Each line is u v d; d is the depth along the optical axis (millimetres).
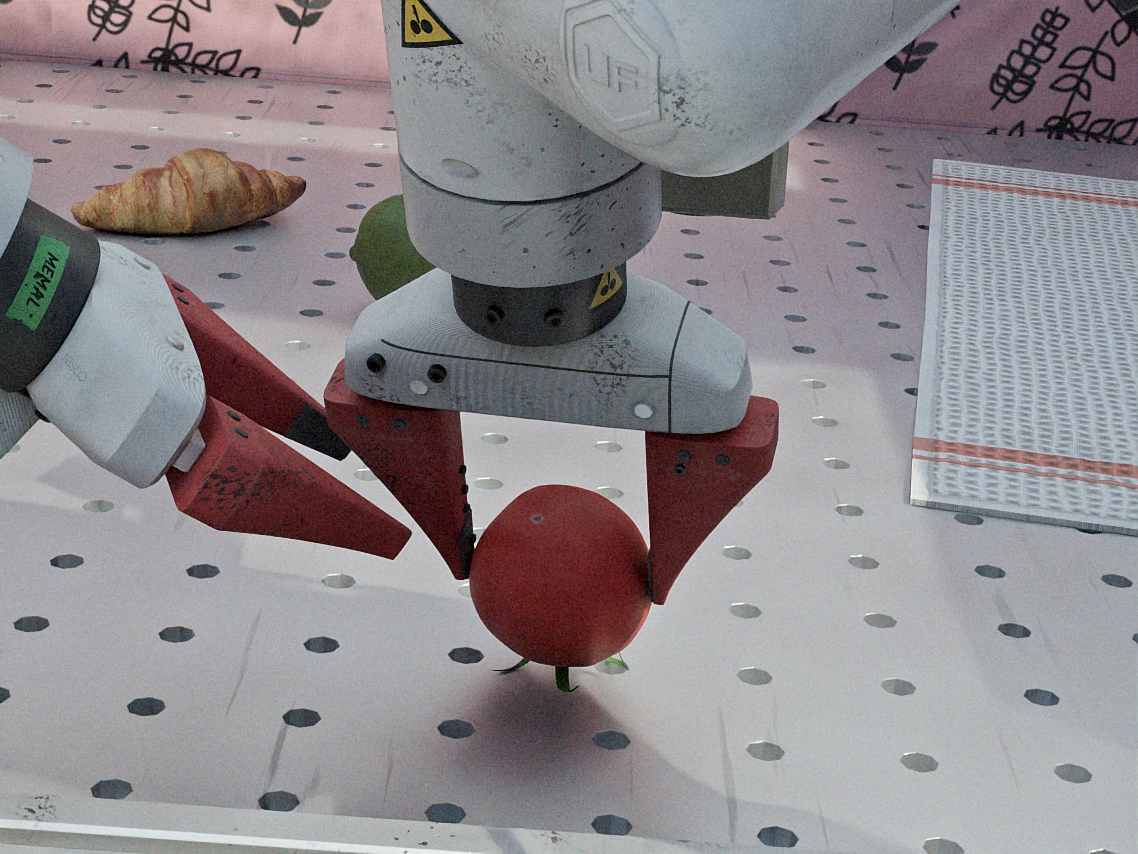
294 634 717
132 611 724
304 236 1164
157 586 743
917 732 685
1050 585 801
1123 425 966
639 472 877
